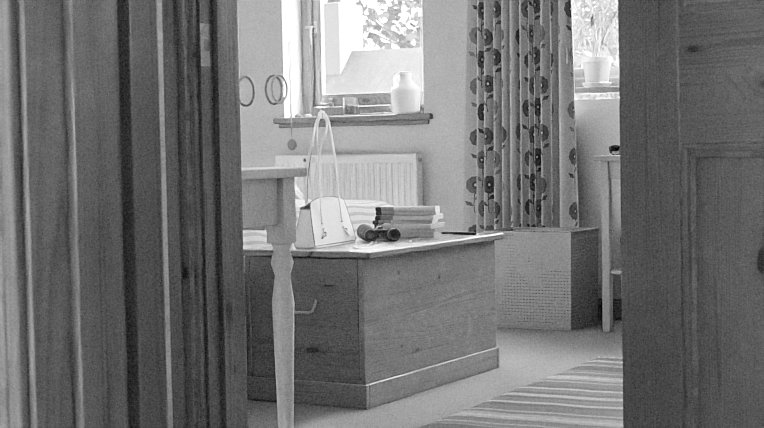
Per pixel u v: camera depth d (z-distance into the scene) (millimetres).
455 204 7186
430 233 5240
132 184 1422
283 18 7634
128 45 1416
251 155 7762
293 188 3408
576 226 6791
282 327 3398
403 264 4829
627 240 2357
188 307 2854
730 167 2250
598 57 6812
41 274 1308
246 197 3278
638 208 2341
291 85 7701
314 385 4711
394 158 7232
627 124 2346
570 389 4893
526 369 5369
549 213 6853
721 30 2236
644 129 2328
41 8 1306
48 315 1316
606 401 4653
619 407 4541
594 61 6816
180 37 2832
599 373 5214
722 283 2268
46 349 1314
